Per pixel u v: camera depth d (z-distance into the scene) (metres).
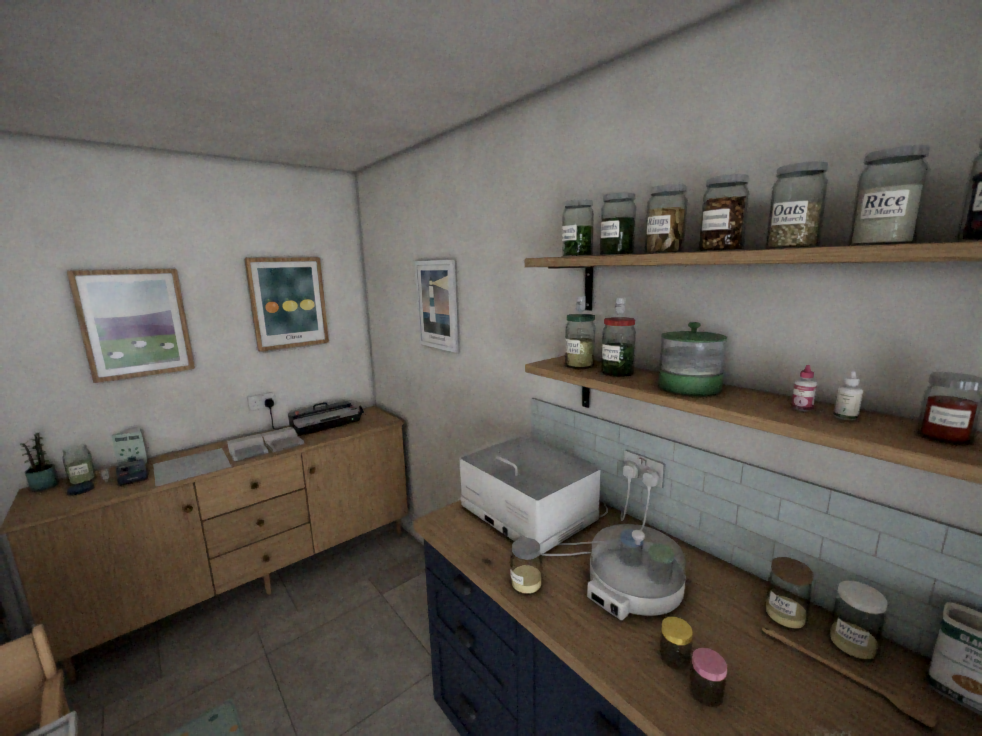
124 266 2.169
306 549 2.520
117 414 2.244
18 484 2.054
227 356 2.517
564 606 1.150
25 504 1.887
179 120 1.765
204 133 1.940
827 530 1.087
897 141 0.887
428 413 2.575
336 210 2.772
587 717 1.059
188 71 1.335
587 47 1.247
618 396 1.514
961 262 0.846
